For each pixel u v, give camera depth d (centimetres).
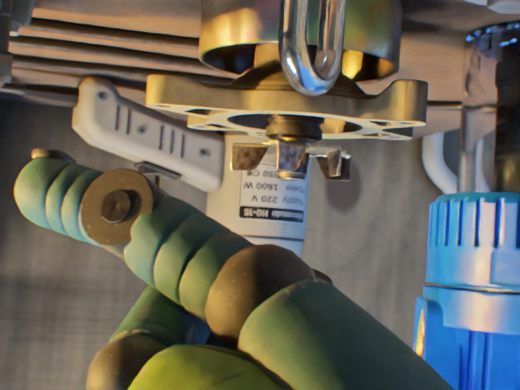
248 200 67.5
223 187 68.5
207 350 17.1
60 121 82.4
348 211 89.7
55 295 81.7
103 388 17.2
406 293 91.0
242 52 46.1
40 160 20.6
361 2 39.0
